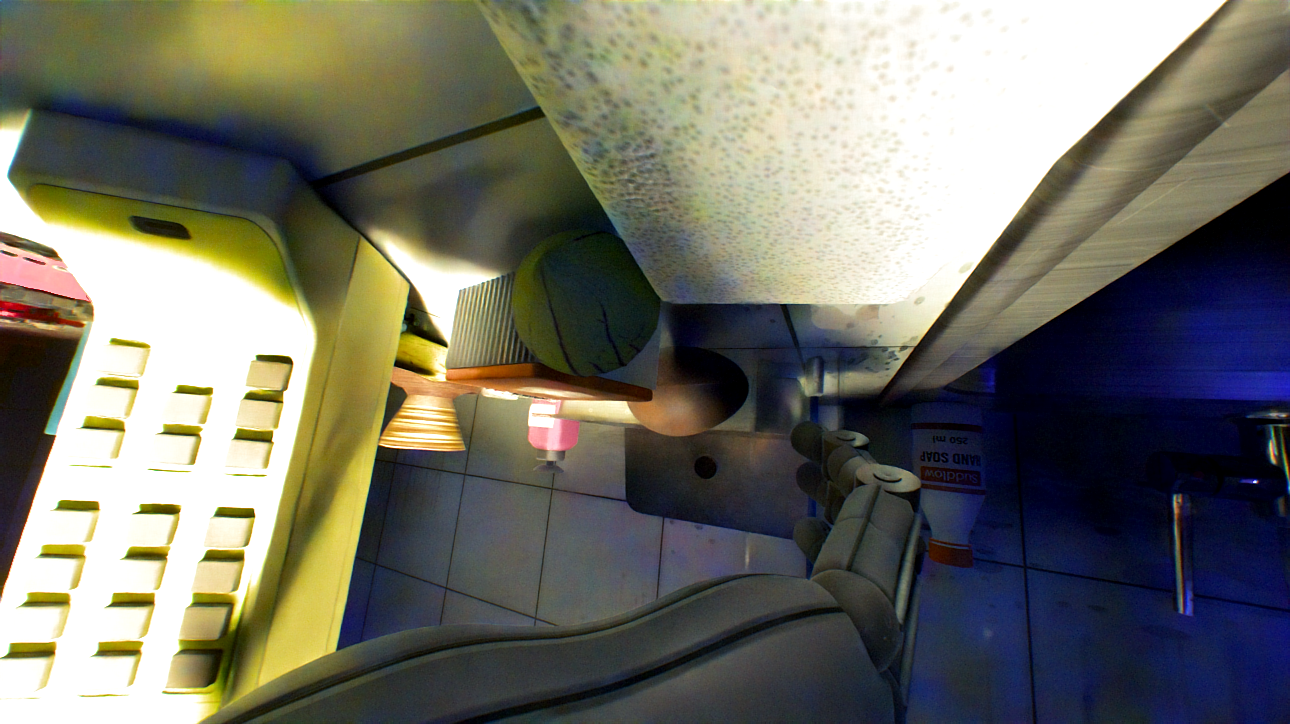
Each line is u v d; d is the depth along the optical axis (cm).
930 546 38.2
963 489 36.2
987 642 41.7
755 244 6.9
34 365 59.2
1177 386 29.4
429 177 10.6
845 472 9.9
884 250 6.7
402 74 7.5
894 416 48.9
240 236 10.0
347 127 9.0
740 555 53.0
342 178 11.0
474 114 8.3
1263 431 29.9
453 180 10.6
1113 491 40.1
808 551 12.7
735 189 5.5
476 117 8.3
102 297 10.7
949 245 6.4
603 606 59.3
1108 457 40.7
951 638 42.9
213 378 11.3
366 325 14.9
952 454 37.0
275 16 6.6
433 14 6.3
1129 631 37.8
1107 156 7.4
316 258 11.5
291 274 10.7
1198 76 5.8
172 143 9.5
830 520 12.2
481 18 6.3
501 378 15.6
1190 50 5.5
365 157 10.0
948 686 42.3
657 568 57.1
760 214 6.0
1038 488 42.4
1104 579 39.2
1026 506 42.5
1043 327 33.0
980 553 43.3
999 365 33.8
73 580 9.9
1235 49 5.4
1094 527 40.1
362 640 77.8
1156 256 30.7
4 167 12.0
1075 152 7.6
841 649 5.1
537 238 13.4
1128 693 37.1
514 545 67.7
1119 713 37.1
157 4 6.5
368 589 79.8
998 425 44.7
